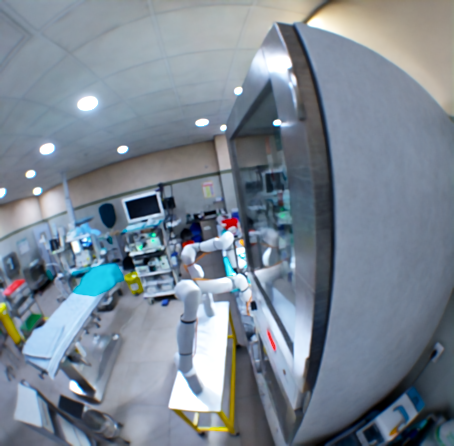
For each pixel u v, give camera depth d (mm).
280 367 383
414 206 170
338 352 214
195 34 861
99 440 565
